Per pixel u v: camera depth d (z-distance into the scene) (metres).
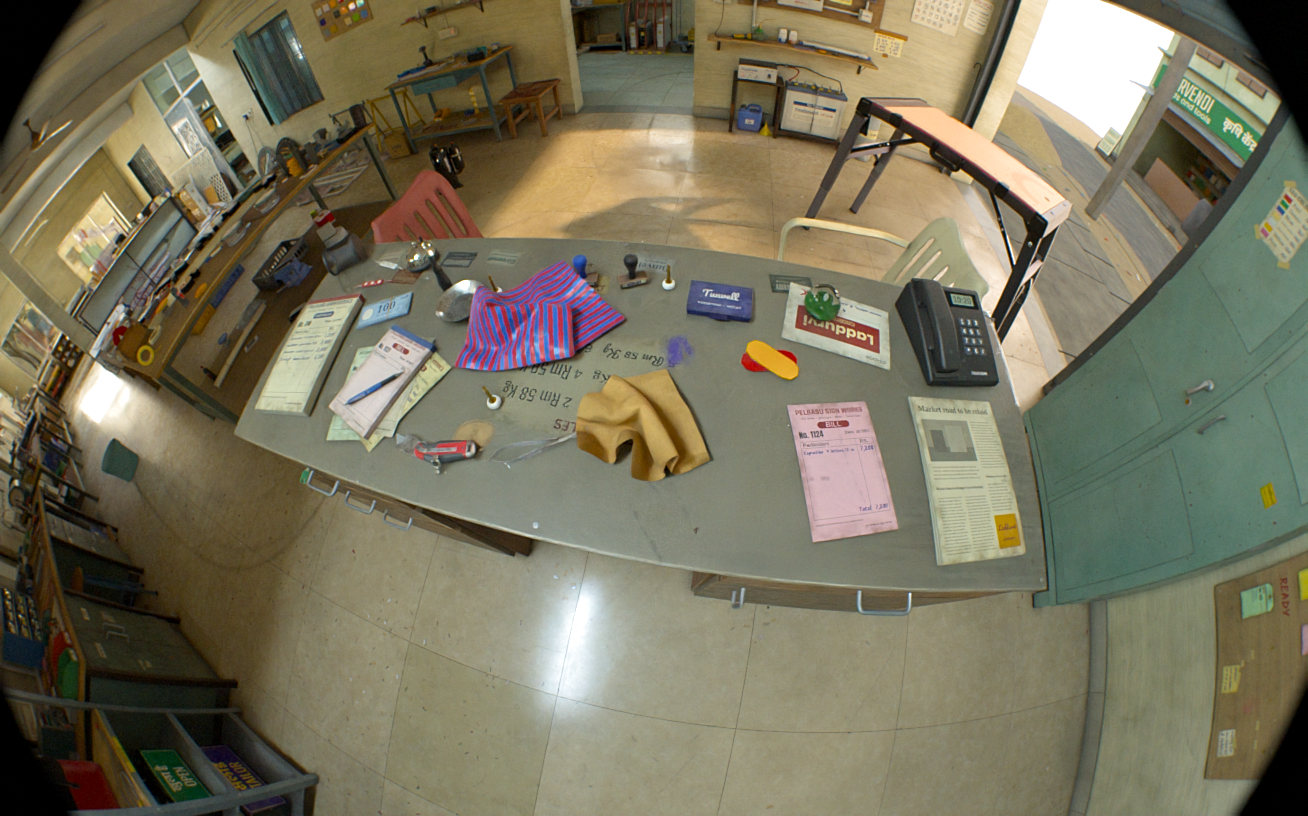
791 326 0.683
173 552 1.230
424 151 3.024
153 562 1.177
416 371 0.658
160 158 2.693
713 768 0.979
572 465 0.580
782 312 0.707
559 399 0.633
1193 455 0.479
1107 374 0.890
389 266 0.819
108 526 1.131
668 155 2.588
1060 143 4.353
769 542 0.519
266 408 0.620
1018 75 1.577
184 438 1.603
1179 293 0.521
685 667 1.150
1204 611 0.418
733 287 0.712
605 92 3.415
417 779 0.917
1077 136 5.421
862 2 1.714
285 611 1.176
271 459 1.524
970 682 1.013
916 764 0.898
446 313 0.726
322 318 0.730
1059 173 3.339
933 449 0.558
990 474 0.531
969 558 0.472
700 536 0.527
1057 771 0.712
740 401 0.622
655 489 0.560
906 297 0.661
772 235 2.103
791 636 1.179
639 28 4.230
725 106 2.856
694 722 1.060
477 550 1.342
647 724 1.061
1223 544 0.313
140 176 2.907
